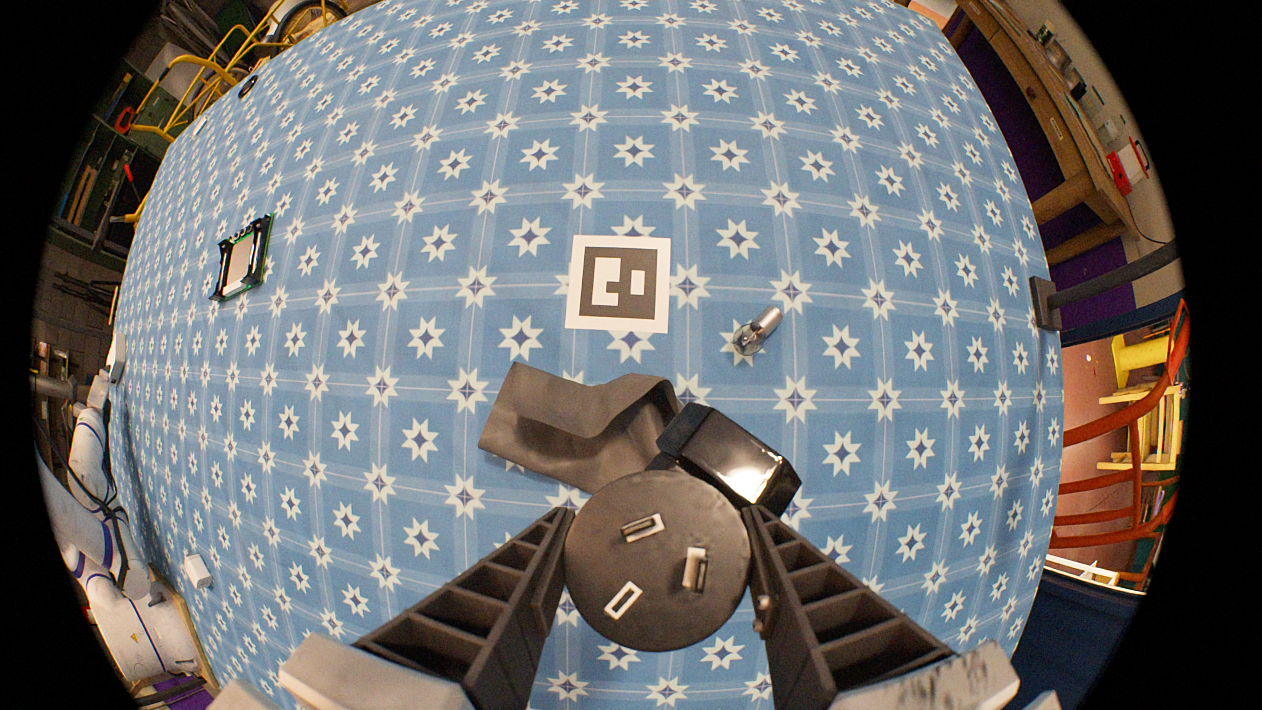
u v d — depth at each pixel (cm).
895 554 25.0
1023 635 56.3
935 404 26.1
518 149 31.3
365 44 36.5
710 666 25.2
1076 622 31.0
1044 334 25.3
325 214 32.5
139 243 40.4
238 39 129.1
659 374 28.2
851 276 27.9
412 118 33.0
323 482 29.2
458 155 31.8
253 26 128.5
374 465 29.0
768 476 9.2
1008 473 24.4
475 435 28.7
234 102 40.3
